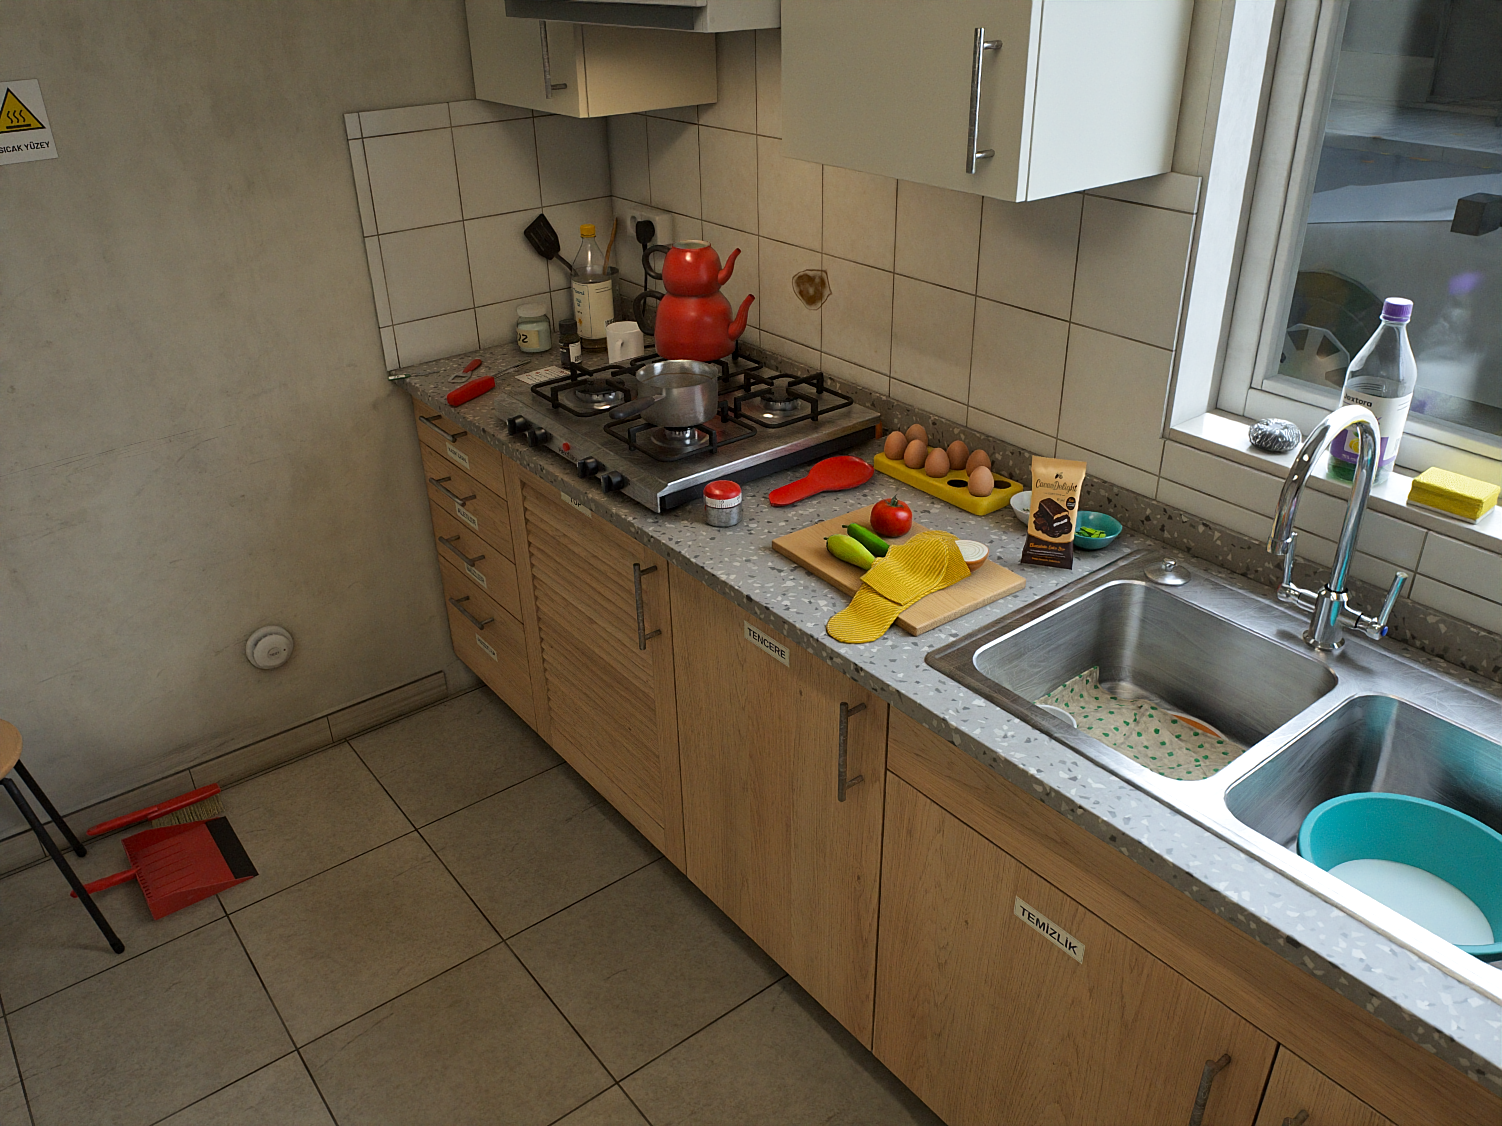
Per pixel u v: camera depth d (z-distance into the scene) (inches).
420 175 98.48
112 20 80.97
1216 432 68.94
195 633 101.41
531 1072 80.35
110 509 93.19
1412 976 41.92
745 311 89.99
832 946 75.32
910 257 82.05
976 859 60.38
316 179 93.68
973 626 63.76
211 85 86.42
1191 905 49.42
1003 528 73.99
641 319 93.91
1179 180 63.90
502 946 90.53
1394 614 61.29
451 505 106.12
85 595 94.41
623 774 94.57
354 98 93.16
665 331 90.39
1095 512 72.63
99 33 80.78
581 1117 77.18
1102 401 72.75
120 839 101.95
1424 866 54.90
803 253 91.06
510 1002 85.72
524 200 105.20
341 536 106.67
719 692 76.78
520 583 98.62
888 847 66.56
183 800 102.85
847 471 81.28
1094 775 52.42
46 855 99.91
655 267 108.37
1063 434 76.06
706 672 77.35
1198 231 64.34
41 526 90.41
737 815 80.19
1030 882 57.48
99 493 92.21
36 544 90.66
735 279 99.13
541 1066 80.77
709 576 70.00
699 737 81.09
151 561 96.76
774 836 76.92
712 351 90.53
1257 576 67.26
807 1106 77.62
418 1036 83.13
